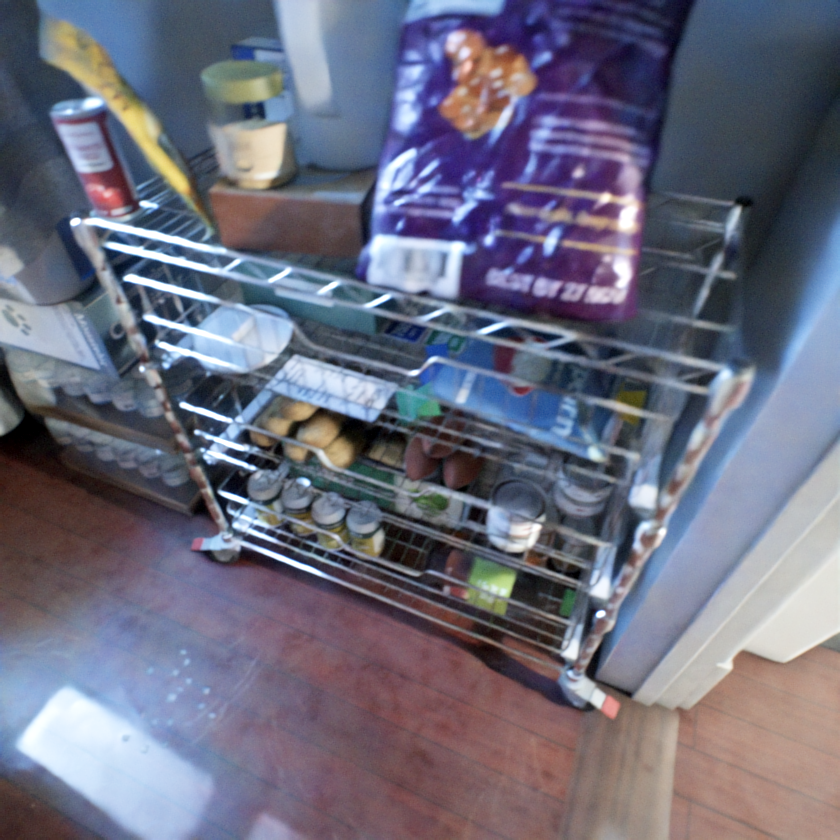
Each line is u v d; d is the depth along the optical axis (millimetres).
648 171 465
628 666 978
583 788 935
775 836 892
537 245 470
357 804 923
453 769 958
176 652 1098
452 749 979
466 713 1020
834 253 474
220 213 590
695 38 636
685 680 935
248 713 1021
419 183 491
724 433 657
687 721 1010
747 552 667
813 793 933
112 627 1134
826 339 473
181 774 954
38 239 785
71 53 536
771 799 927
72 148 603
